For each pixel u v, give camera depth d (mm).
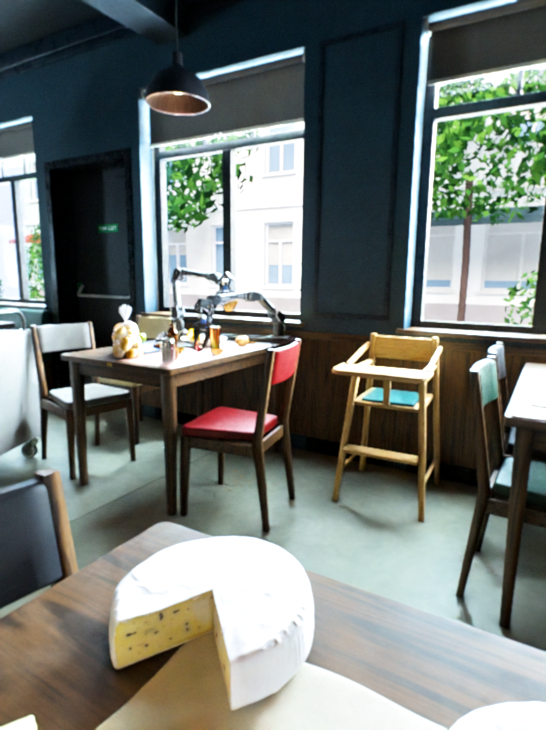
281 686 486
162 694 485
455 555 2063
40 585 731
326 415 3187
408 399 2479
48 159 4201
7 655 533
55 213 4302
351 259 2948
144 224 3776
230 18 3124
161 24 3157
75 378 2580
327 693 488
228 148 3445
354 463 3077
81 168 4159
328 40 2819
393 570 1952
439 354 2530
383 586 1849
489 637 569
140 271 3844
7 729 396
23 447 3082
